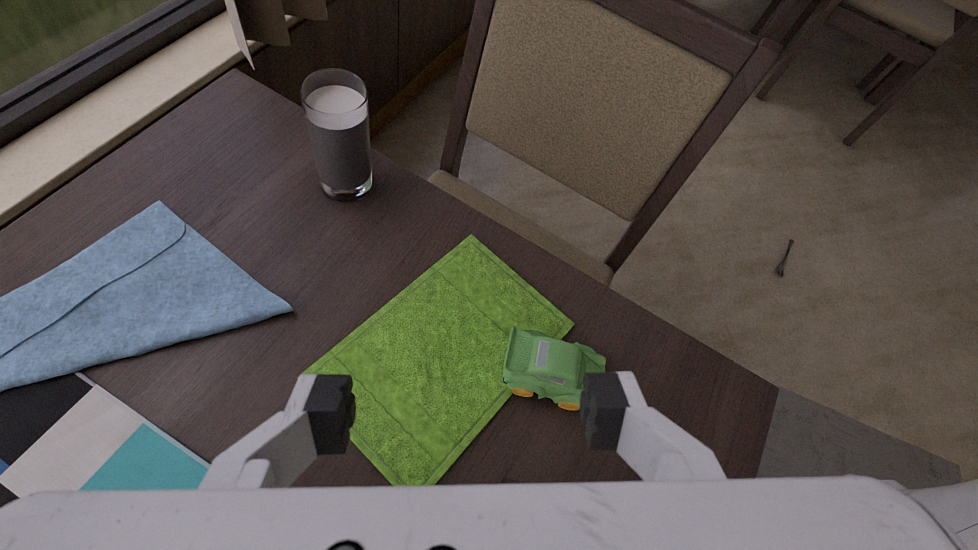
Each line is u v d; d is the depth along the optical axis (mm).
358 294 568
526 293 602
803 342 1558
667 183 837
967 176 2111
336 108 526
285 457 131
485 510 100
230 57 947
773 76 2020
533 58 799
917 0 1796
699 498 103
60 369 468
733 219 1752
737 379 601
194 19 956
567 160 898
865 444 770
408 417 510
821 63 2321
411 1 1410
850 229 1832
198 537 93
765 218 1782
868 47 2465
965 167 2139
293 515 98
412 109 1733
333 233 599
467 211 649
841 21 1801
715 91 702
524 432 527
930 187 2031
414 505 100
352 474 480
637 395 142
